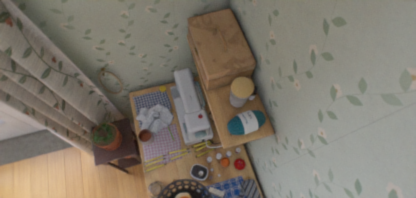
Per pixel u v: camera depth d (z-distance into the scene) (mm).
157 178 1304
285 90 772
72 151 2095
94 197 1945
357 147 521
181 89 1228
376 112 449
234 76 963
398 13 364
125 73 1345
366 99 464
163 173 1315
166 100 1493
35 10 844
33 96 1088
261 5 784
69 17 910
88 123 1486
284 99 794
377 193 498
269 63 835
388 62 400
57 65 1010
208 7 1066
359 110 489
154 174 1312
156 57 1291
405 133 403
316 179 724
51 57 970
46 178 2001
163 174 1313
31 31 855
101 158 1462
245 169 1329
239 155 1360
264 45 838
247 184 1276
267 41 808
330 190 666
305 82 651
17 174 2011
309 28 577
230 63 914
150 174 1312
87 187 1976
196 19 1000
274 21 729
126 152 1479
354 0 434
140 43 1154
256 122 877
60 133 1437
